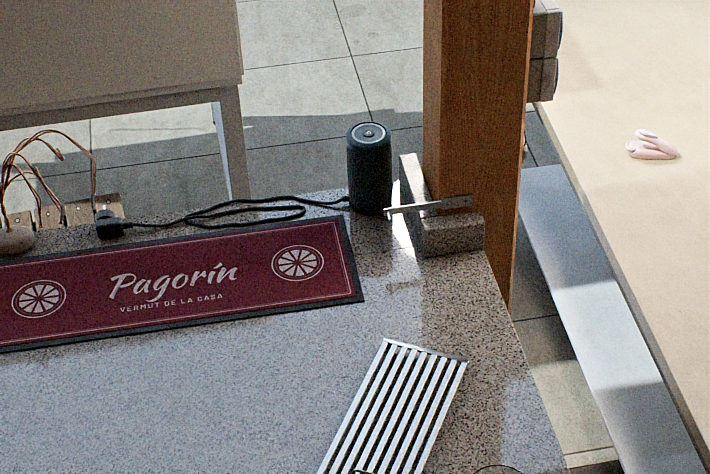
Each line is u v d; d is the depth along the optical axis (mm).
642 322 2168
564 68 2749
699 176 2445
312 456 1730
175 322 1935
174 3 2527
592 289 2962
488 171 1983
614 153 2509
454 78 1848
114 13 2515
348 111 3941
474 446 1735
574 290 2961
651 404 2683
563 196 3230
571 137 2555
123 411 1803
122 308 1961
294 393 1820
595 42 2827
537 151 3754
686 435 2616
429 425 1748
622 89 2681
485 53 1829
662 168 2468
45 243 2092
